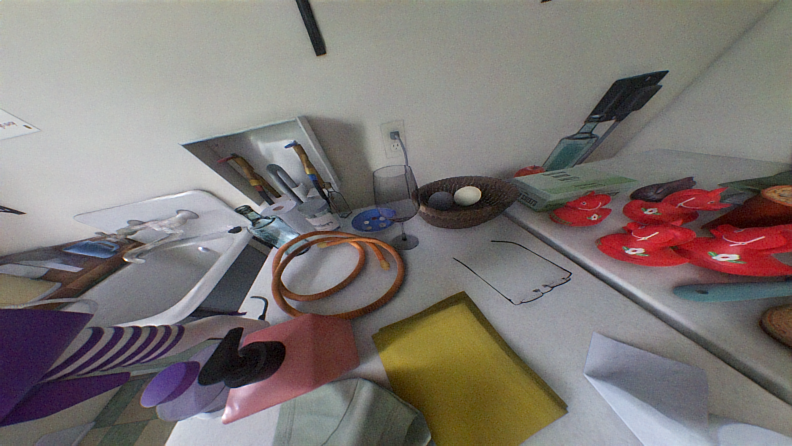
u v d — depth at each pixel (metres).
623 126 0.554
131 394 0.938
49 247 0.624
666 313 0.210
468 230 0.385
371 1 0.282
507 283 0.270
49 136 0.369
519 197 0.428
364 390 0.190
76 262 0.618
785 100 0.376
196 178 0.497
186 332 0.171
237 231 0.638
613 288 0.256
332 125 0.430
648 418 0.132
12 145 0.373
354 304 0.288
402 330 0.237
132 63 0.301
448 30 0.322
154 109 0.357
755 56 0.389
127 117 0.361
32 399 0.101
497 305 0.247
